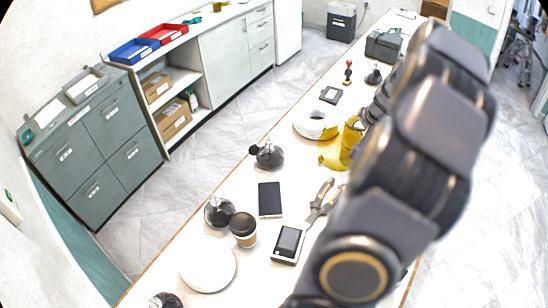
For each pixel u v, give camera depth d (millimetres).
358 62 1317
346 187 145
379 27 1703
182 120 2220
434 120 119
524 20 5896
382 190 126
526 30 3101
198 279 573
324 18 3709
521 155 2035
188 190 1959
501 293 1216
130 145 1732
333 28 3457
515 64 3648
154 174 2073
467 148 115
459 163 116
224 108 2590
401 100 136
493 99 118
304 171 852
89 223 1585
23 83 1137
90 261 885
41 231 573
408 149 122
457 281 1359
